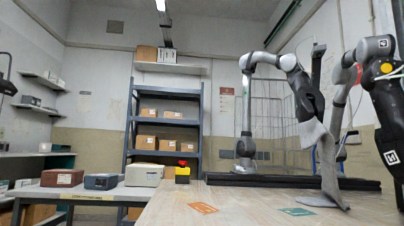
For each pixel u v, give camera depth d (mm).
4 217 1795
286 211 438
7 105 2140
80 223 2591
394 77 433
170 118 2567
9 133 2177
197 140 2990
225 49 3277
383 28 1220
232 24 3365
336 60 1761
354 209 499
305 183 801
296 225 358
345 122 1632
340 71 693
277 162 2826
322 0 1937
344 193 730
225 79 3189
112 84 3034
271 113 3099
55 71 2879
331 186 466
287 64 714
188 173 761
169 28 2550
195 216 379
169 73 3133
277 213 428
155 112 2681
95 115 2936
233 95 3153
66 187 1055
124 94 3022
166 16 2325
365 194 733
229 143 3019
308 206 504
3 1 2062
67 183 1051
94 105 2960
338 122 795
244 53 3291
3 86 1483
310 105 514
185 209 421
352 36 1596
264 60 819
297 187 787
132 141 2792
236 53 3280
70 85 2982
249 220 372
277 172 2814
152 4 3145
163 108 3032
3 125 2103
